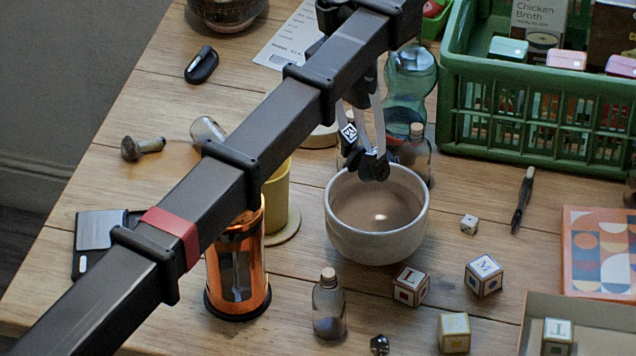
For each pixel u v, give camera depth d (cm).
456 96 185.1
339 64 130.4
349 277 177.7
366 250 172.5
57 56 258.7
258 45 208.9
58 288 177.4
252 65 205.9
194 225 116.3
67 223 185.0
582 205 185.4
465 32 198.3
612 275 174.0
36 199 285.9
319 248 181.1
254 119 125.2
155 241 115.2
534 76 178.7
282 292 176.2
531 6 196.5
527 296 170.1
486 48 205.6
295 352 169.7
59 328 108.9
